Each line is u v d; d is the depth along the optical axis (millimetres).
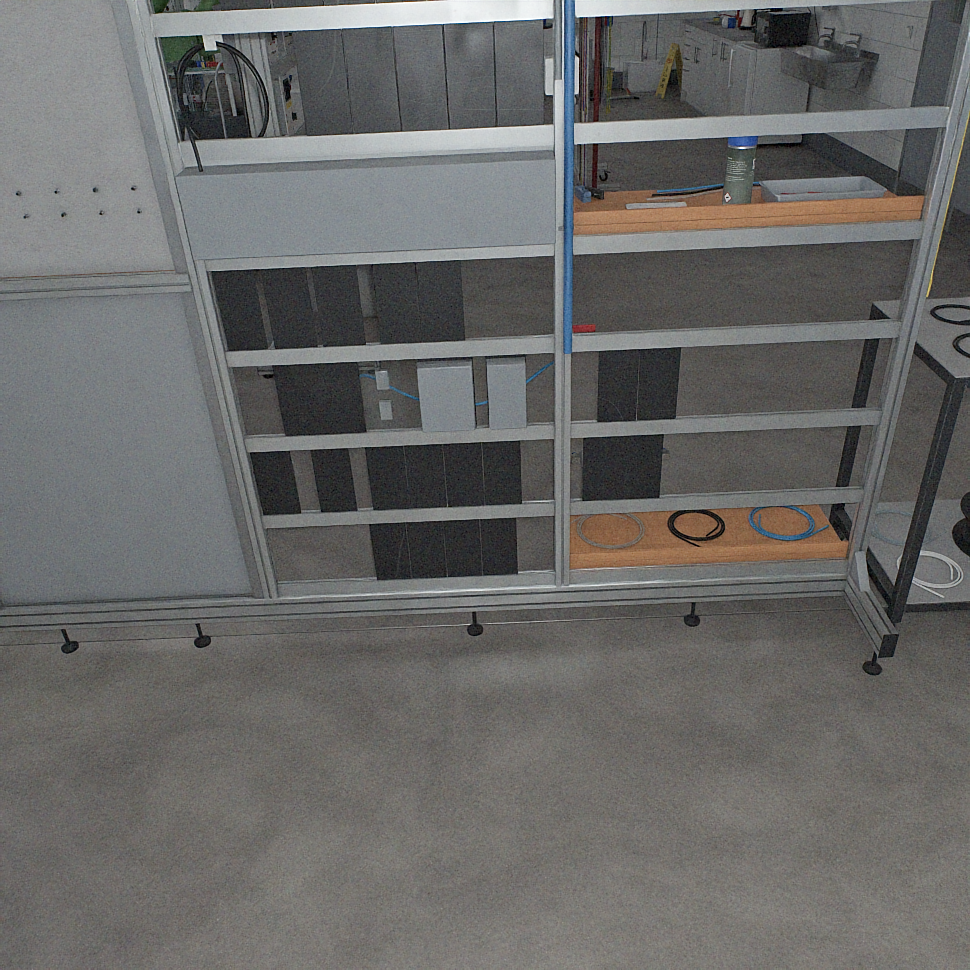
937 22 5765
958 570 2473
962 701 2287
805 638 2515
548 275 5354
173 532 2402
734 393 3875
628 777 2123
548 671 2443
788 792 2067
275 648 2570
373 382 4128
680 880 1886
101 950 1804
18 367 2133
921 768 2110
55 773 2205
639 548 2532
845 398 3790
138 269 2009
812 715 2267
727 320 4612
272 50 4010
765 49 7826
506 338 2110
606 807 2052
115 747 2270
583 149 6539
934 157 1908
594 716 2294
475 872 1922
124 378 2154
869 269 5210
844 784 2080
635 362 2144
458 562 2461
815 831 1975
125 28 1727
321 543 3018
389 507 2357
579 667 2451
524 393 2139
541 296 5041
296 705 2371
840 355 4175
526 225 1867
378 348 2104
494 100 1821
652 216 1968
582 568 2495
